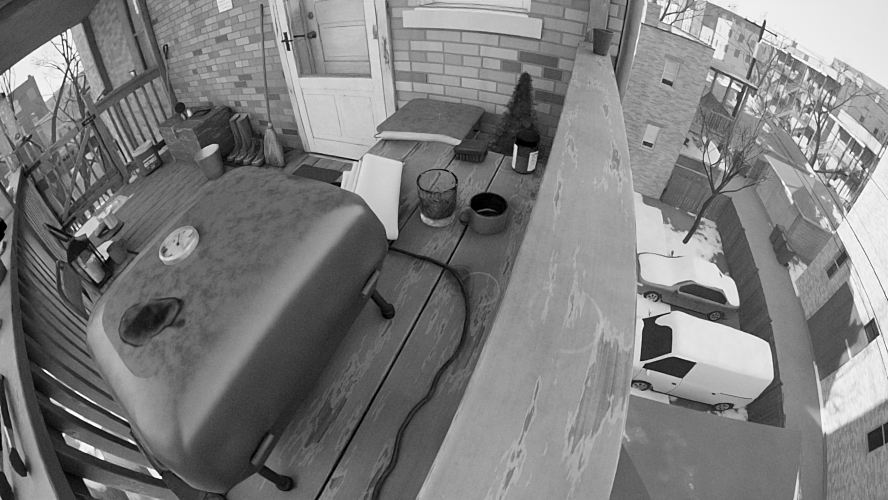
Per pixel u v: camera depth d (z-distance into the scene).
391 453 0.403
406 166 0.871
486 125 1.856
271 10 1.702
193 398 0.210
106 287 1.022
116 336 0.229
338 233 0.354
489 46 1.501
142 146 2.620
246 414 0.251
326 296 0.343
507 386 0.245
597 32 0.950
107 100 2.064
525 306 0.296
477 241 0.674
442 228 0.702
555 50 1.371
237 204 0.363
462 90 1.753
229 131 2.643
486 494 0.189
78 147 1.920
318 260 0.330
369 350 0.515
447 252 0.656
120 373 0.206
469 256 0.647
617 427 0.212
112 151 2.338
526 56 1.459
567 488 0.185
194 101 2.823
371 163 0.739
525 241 0.353
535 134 0.786
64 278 0.688
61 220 1.914
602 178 0.435
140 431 0.183
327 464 0.388
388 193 0.701
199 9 1.880
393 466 0.385
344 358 0.505
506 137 1.549
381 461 0.394
